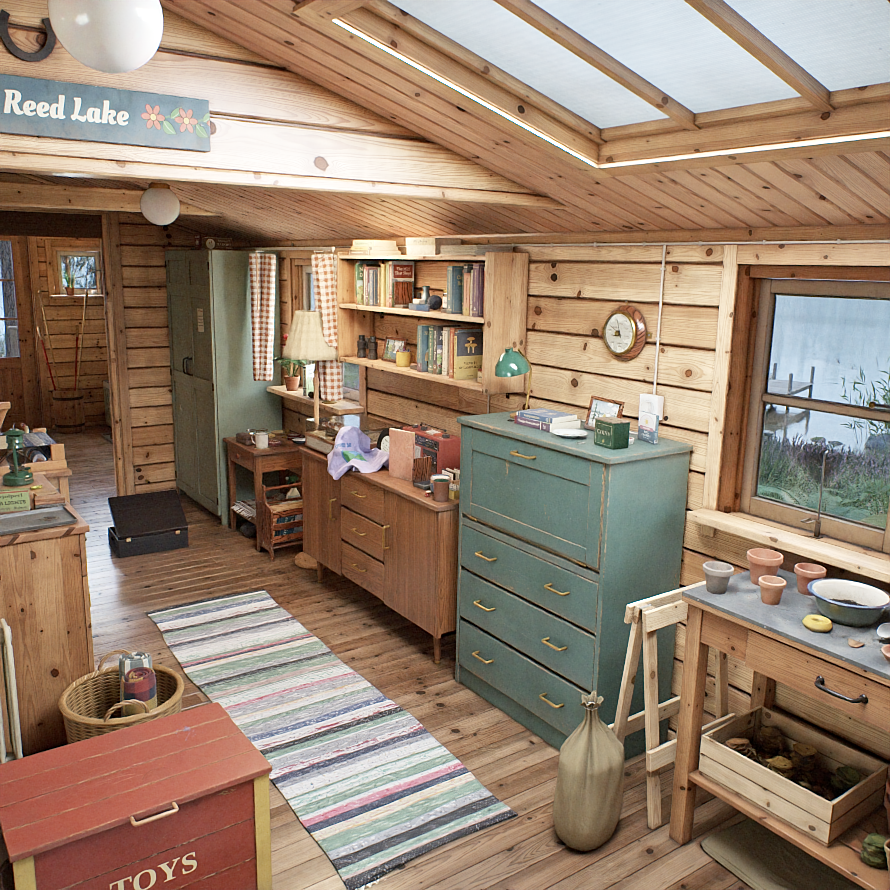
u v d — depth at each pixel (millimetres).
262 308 5195
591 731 2483
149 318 5883
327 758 2943
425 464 3732
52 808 2019
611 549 2726
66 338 8377
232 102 2186
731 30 1574
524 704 3143
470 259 3441
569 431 2979
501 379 3494
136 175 2071
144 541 4938
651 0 1596
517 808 2699
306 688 3422
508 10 1716
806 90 1730
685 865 2456
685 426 2897
